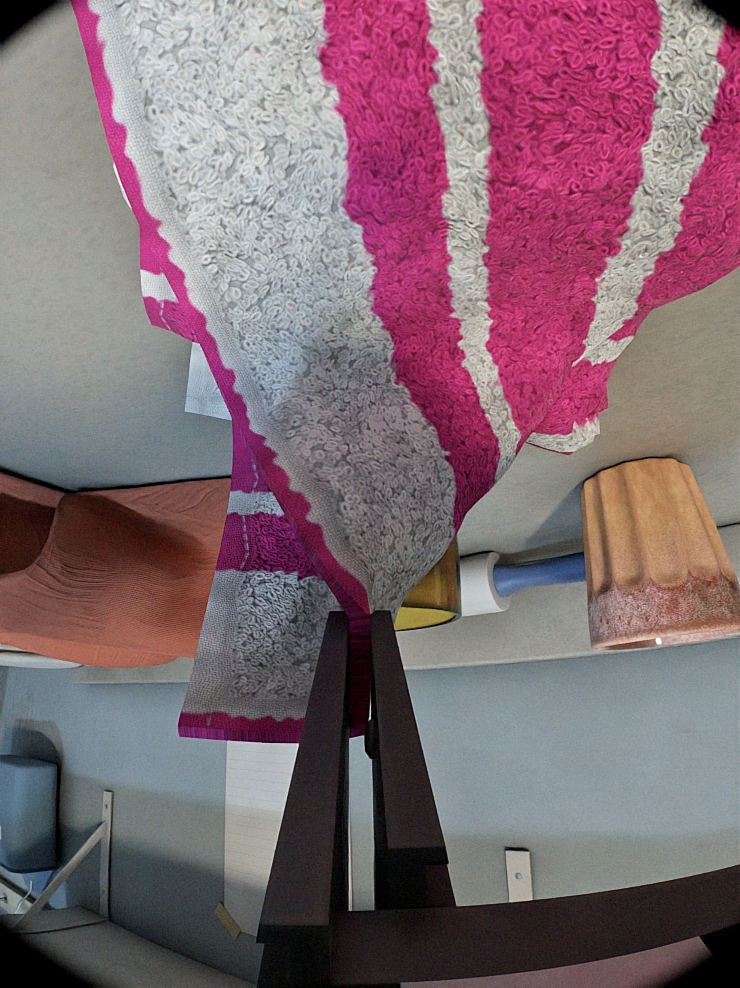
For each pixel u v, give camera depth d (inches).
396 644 3.42
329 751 2.05
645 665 16.47
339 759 2.01
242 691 4.11
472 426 4.95
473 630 18.81
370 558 4.01
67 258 5.07
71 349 6.47
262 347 4.54
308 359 4.68
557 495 12.32
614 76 2.69
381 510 4.22
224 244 3.86
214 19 2.82
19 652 21.25
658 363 7.31
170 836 24.85
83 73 3.36
